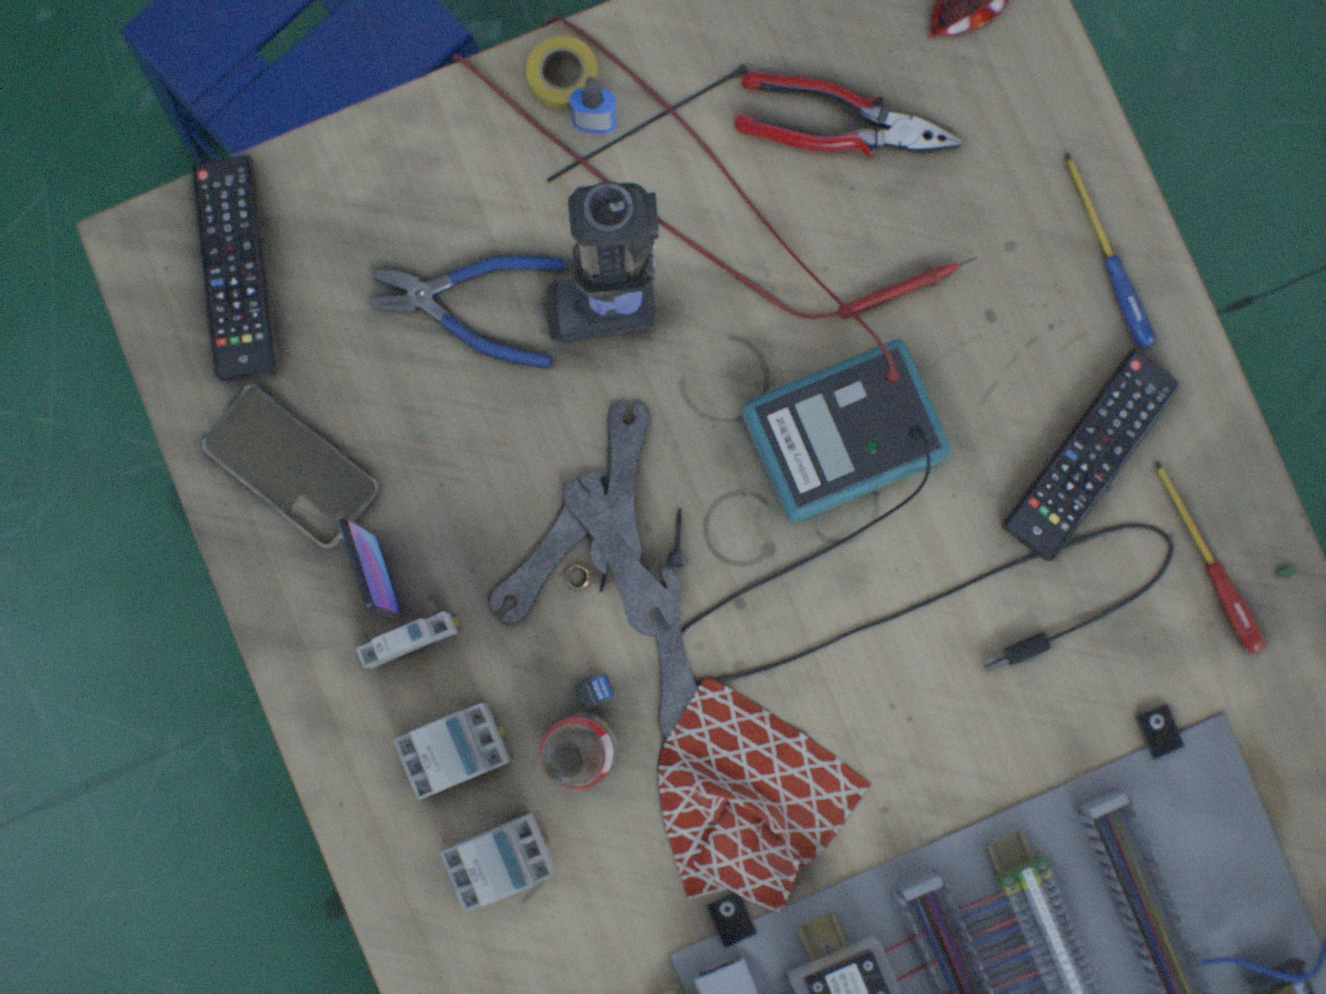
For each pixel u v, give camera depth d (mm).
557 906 1597
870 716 1611
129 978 2398
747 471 1631
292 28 2516
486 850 1531
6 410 2468
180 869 2411
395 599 1619
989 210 1652
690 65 1665
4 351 2475
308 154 1659
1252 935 1590
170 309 1646
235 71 2047
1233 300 2477
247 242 1630
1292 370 2468
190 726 2429
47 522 2454
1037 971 1555
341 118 1662
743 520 1627
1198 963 1539
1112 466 1611
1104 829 1596
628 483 1618
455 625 1616
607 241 1312
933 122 1660
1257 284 2479
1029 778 1606
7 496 2457
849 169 1656
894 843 1601
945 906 1590
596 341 1642
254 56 2048
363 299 1646
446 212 1653
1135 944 1571
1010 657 1602
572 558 1625
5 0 2522
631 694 1614
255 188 1641
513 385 1639
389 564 1625
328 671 1616
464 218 1653
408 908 1597
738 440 1634
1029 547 1613
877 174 1656
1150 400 1616
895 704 1612
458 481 1631
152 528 2453
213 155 2340
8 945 2402
